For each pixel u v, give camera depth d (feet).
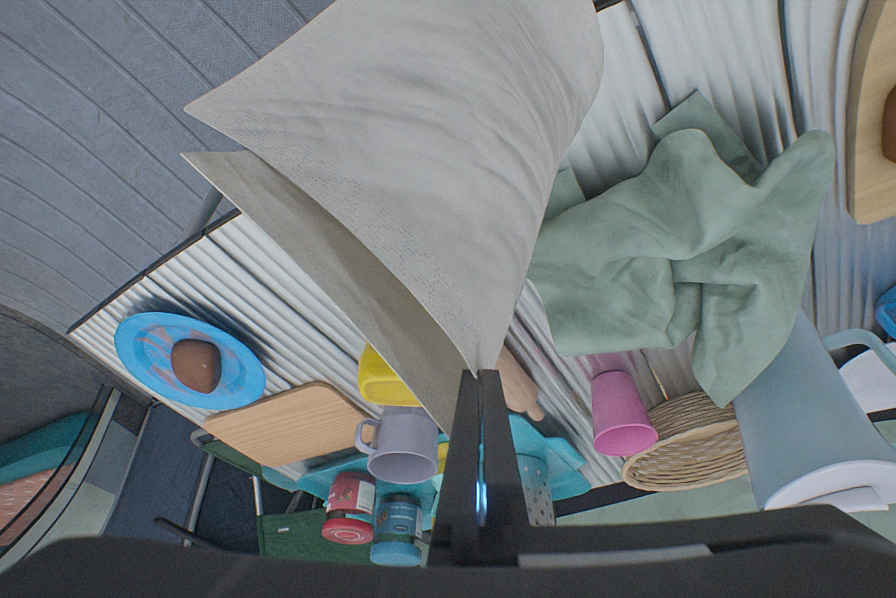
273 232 0.430
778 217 1.347
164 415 5.882
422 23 0.690
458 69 0.651
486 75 0.666
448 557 0.353
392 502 2.696
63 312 5.192
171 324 1.703
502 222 0.550
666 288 1.387
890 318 1.511
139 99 3.457
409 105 0.599
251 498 5.032
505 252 0.535
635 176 1.326
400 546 2.527
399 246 0.475
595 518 4.998
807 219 1.308
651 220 1.179
